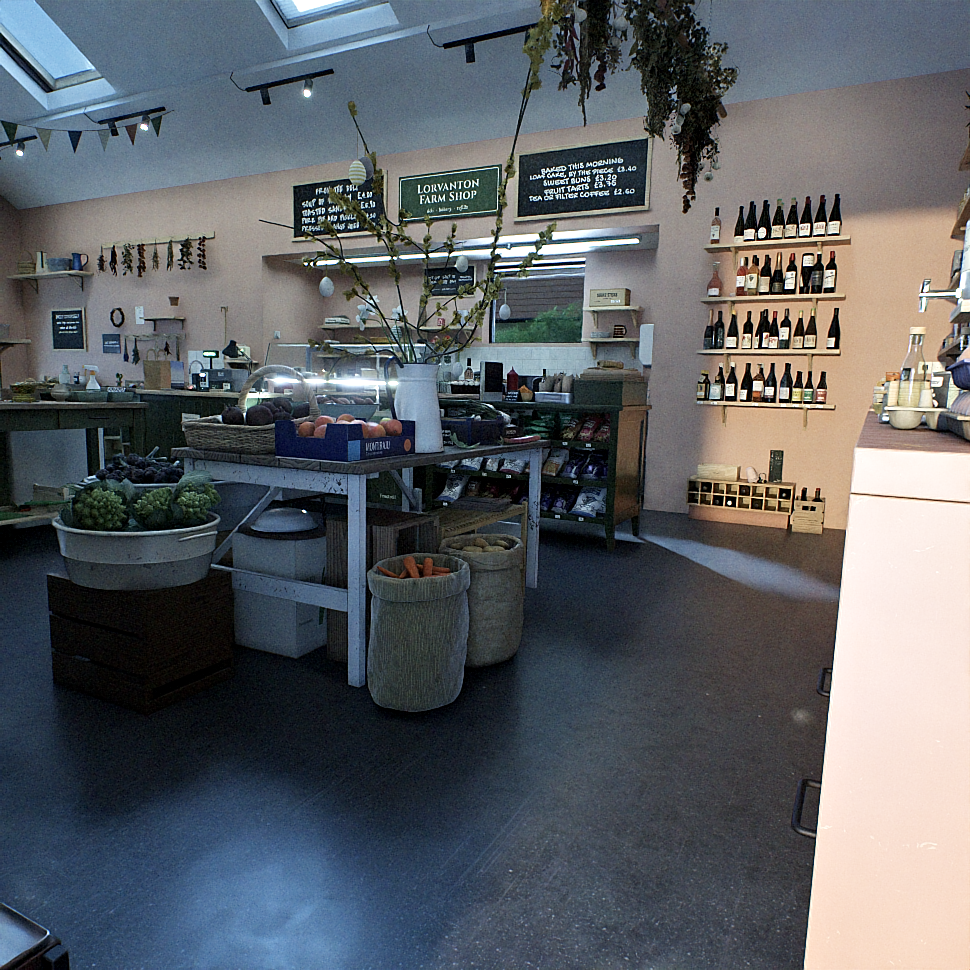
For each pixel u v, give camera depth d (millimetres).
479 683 2487
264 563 2672
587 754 2022
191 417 6178
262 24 6090
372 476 2375
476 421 3152
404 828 1663
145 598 2142
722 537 5113
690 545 4817
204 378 6069
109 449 8860
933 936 718
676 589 3735
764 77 5317
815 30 4925
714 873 1536
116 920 1358
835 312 5265
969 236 1280
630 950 1318
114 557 2150
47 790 1777
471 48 5528
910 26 4741
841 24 4845
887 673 710
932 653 690
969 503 665
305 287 8550
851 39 4913
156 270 8697
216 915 1378
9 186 9351
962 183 4959
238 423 2548
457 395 5050
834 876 755
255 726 2135
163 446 6384
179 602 2252
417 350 3126
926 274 5113
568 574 3980
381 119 6662
